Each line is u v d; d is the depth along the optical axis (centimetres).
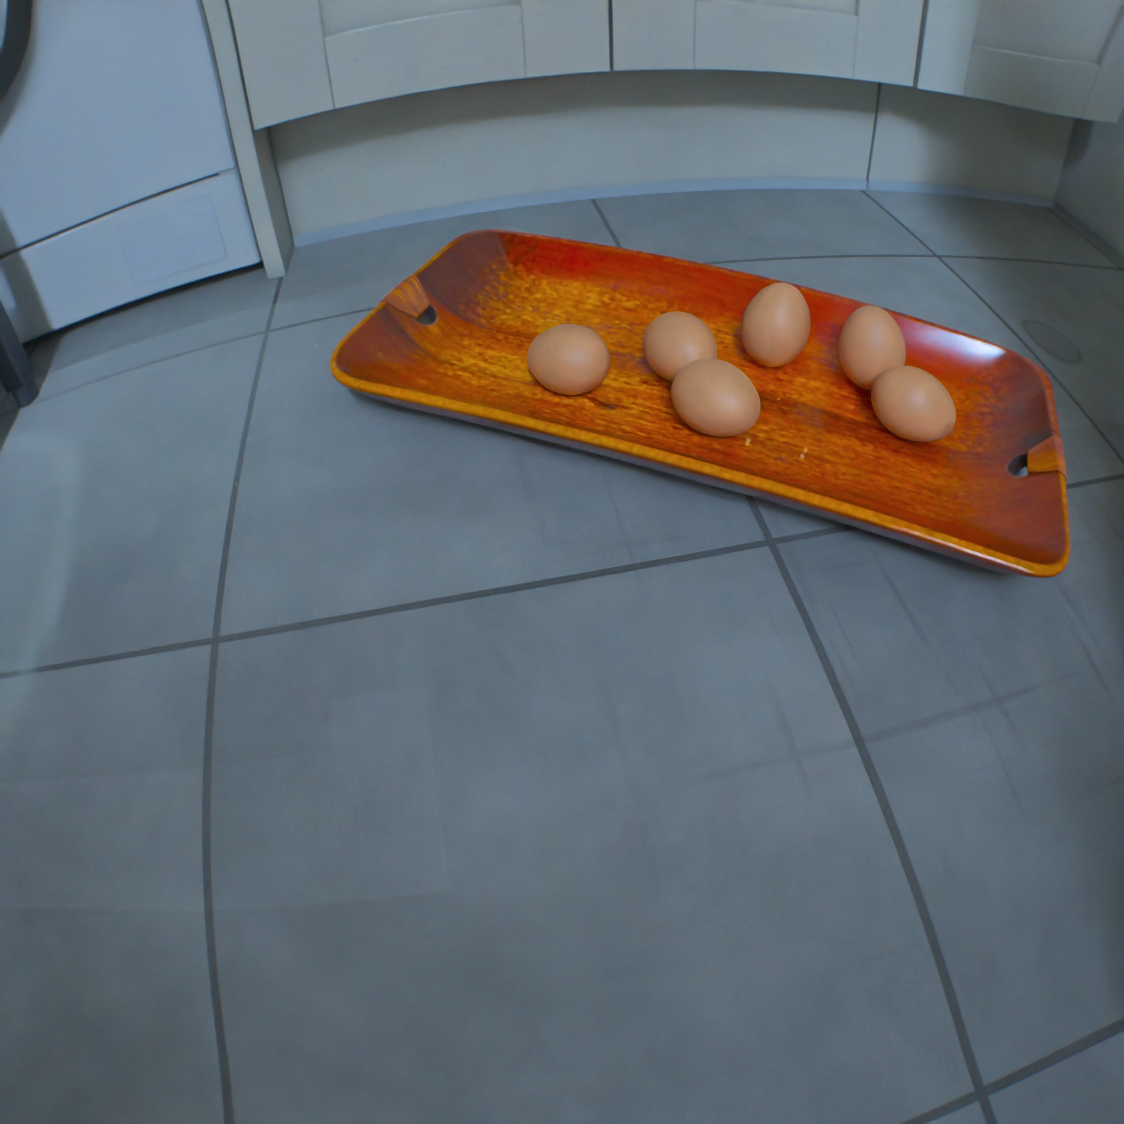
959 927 26.1
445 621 37.0
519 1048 24.1
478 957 26.6
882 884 27.8
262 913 27.4
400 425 46.7
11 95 40.6
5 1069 21.7
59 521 42.6
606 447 38.4
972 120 65.0
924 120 65.0
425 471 43.9
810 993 25.0
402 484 43.2
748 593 37.6
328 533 41.0
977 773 30.6
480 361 49.1
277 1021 24.2
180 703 34.0
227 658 35.7
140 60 41.7
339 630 36.8
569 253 52.9
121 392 51.6
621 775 31.6
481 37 48.1
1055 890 26.3
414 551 39.9
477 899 28.2
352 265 61.3
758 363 48.1
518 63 50.6
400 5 44.7
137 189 50.3
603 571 38.8
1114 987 22.9
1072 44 52.8
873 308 42.4
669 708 33.7
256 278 61.5
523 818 30.5
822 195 69.7
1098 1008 22.4
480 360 49.1
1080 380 49.9
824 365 47.5
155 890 27.5
